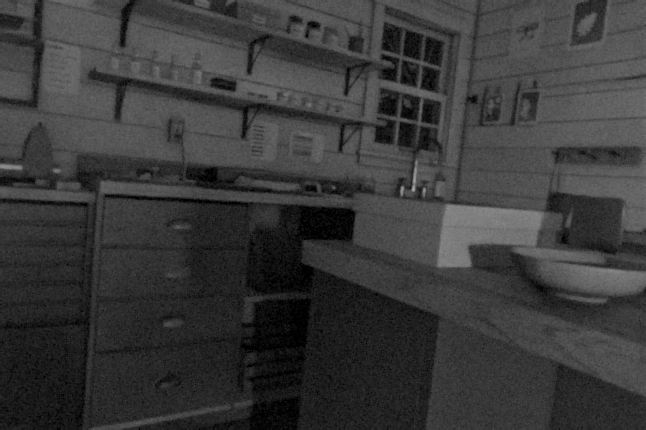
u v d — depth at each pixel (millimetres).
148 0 1841
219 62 2234
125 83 1944
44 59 1865
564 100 2580
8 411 1463
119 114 2024
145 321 1614
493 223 607
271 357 1972
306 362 720
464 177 3123
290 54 2422
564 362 371
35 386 1494
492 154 2949
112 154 2036
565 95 2578
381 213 652
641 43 2274
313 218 2434
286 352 2010
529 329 397
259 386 1957
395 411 555
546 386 628
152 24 2060
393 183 2883
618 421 572
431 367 512
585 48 2494
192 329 1705
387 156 2788
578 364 362
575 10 2547
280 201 1787
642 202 2242
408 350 541
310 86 2504
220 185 1690
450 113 3058
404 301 522
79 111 1951
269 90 2384
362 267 585
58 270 1501
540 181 2676
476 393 551
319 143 2572
